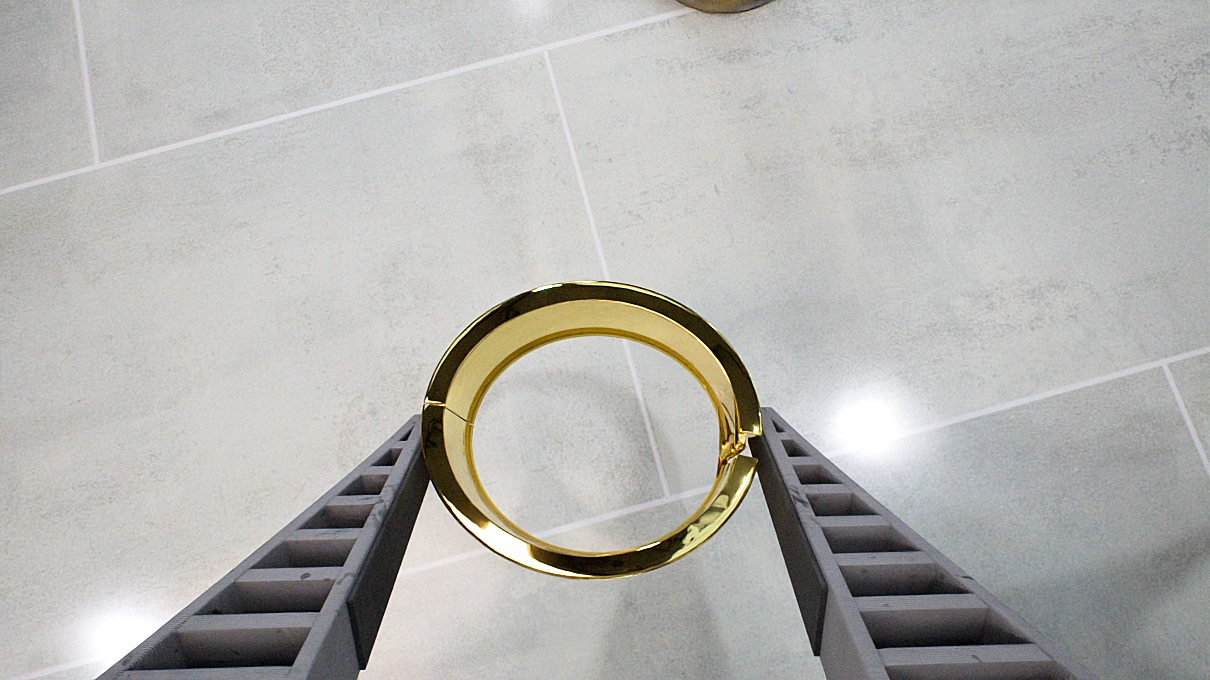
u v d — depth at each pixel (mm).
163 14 276
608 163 258
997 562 227
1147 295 242
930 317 243
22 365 251
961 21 264
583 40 268
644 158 258
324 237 256
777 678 223
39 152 266
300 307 251
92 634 232
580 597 230
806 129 258
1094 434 234
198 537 237
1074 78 258
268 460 241
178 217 259
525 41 268
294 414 244
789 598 227
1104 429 234
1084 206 249
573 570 145
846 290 246
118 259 257
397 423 242
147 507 240
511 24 270
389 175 260
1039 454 233
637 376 243
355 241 255
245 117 266
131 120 267
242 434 243
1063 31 262
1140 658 221
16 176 265
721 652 225
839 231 250
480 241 254
